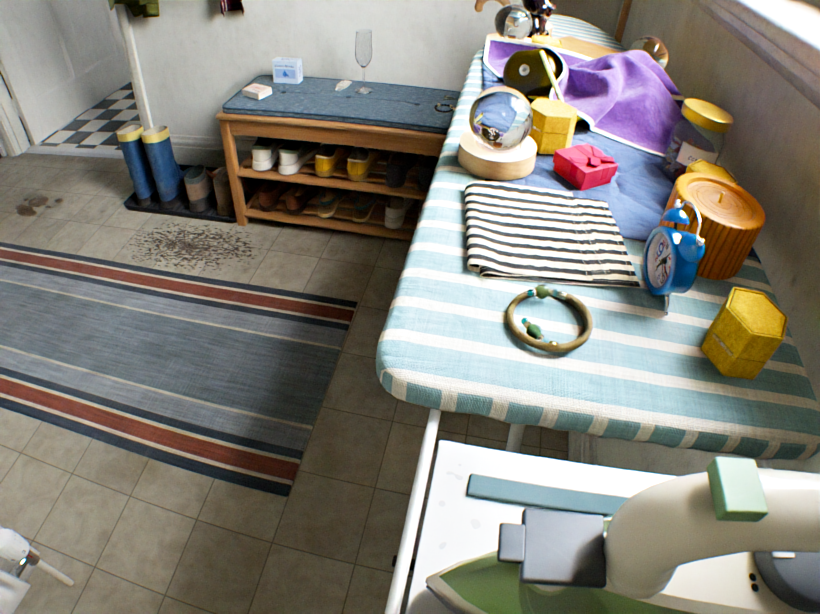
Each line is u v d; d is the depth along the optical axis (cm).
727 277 45.0
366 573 108.0
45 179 221.7
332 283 174.9
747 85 62.2
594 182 54.5
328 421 136.5
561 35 102.8
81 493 114.3
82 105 275.5
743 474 15.7
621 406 34.9
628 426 34.5
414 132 155.7
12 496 110.9
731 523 15.5
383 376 37.0
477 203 50.0
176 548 107.8
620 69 67.1
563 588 20.8
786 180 51.4
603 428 35.0
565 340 39.1
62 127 264.2
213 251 184.4
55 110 255.3
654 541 16.8
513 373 36.6
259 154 176.6
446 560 28.5
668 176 58.8
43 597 95.1
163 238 189.2
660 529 16.7
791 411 34.7
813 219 45.6
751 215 43.0
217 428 132.0
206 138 214.6
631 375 36.9
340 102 164.3
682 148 54.9
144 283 170.2
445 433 135.6
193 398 138.1
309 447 130.5
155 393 138.2
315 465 126.9
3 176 224.6
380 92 171.7
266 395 140.7
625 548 17.9
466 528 30.0
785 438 33.2
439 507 31.0
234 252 184.5
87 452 122.9
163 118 211.6
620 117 64.7
